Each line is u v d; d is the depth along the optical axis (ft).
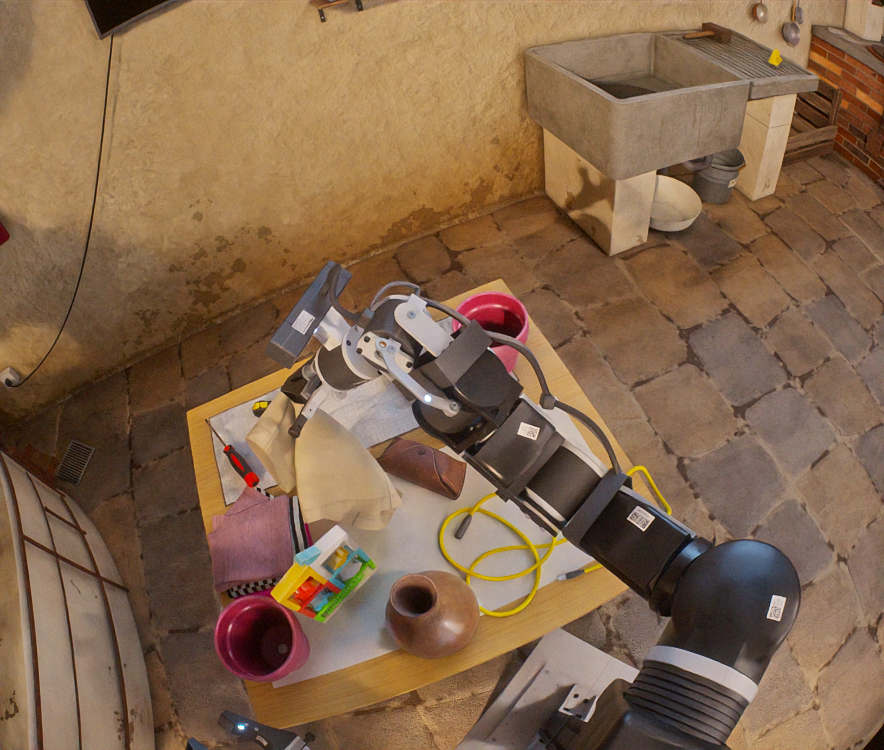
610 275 6.908
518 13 5.665
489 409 1.502
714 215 7.354
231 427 3.484
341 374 1.700
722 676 0.839
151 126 5.080
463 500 2.928
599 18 6.005
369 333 1.527
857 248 6.484
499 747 2.631
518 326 3.268
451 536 2.811
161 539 5.589
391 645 2.484
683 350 5.999
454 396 1.517
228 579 2.718
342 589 2.551
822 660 3.421
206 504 3.154
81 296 6.243
